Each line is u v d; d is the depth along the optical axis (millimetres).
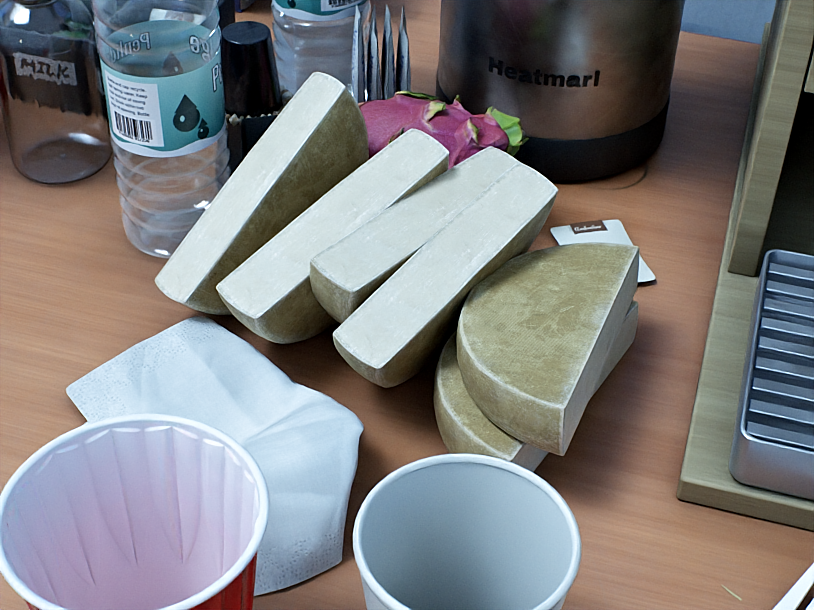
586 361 559
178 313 670
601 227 729
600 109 741
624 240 720
